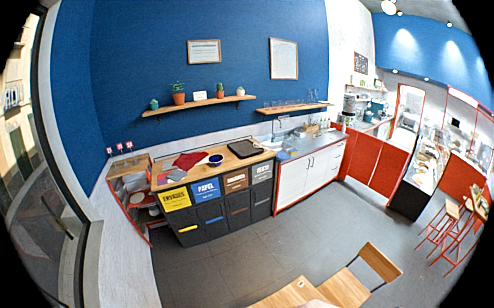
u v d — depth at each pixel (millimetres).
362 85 2689
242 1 1251
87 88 837
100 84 962
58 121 453
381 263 552
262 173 1622
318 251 1416
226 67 1513
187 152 1660
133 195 1395
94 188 792
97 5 550
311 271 1200
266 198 1811
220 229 1653
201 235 1553
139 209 1532
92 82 905
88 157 809
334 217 1839
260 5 1351
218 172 1342
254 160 1484
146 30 988
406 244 1012
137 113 1260
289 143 1981
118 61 979
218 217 1562
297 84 2028
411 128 4822
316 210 2016
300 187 2010
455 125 1437
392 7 1035
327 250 1400
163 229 1768
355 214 1799
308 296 541
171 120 1455
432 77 1567
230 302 958
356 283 661
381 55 2783
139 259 1038
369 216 1692
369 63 2917
